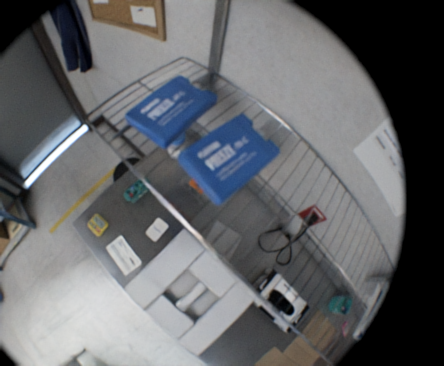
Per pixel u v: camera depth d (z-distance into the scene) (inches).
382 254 14.07
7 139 51.29
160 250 28.75
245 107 20.53
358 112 9.71
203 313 19.03
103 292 59.14
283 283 24.16
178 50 20.46
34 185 70.41
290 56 11.42
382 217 12.45
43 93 51.72
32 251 62.52
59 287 59.03
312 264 27.47
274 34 10.73
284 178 23.76
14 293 56.92
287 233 32.03
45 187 70.03
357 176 13.52
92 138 75.89
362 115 9.52
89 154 73.70
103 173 71.18
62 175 71.35
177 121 14.87
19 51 32.02
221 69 18.57
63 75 47.11
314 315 24.61
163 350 53.32
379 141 9.22
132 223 29.91
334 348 21.83
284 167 22.40
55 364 48.74
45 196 68.92
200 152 14.04
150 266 19.59
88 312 56.84
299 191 22.83
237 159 13.90
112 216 30.23
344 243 20.25
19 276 59.28
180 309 18.32
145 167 32.51
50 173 71.77
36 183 70.64
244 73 16.78
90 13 22.59
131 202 30.85
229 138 14.41
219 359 23.54
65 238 64.26
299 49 10.21
